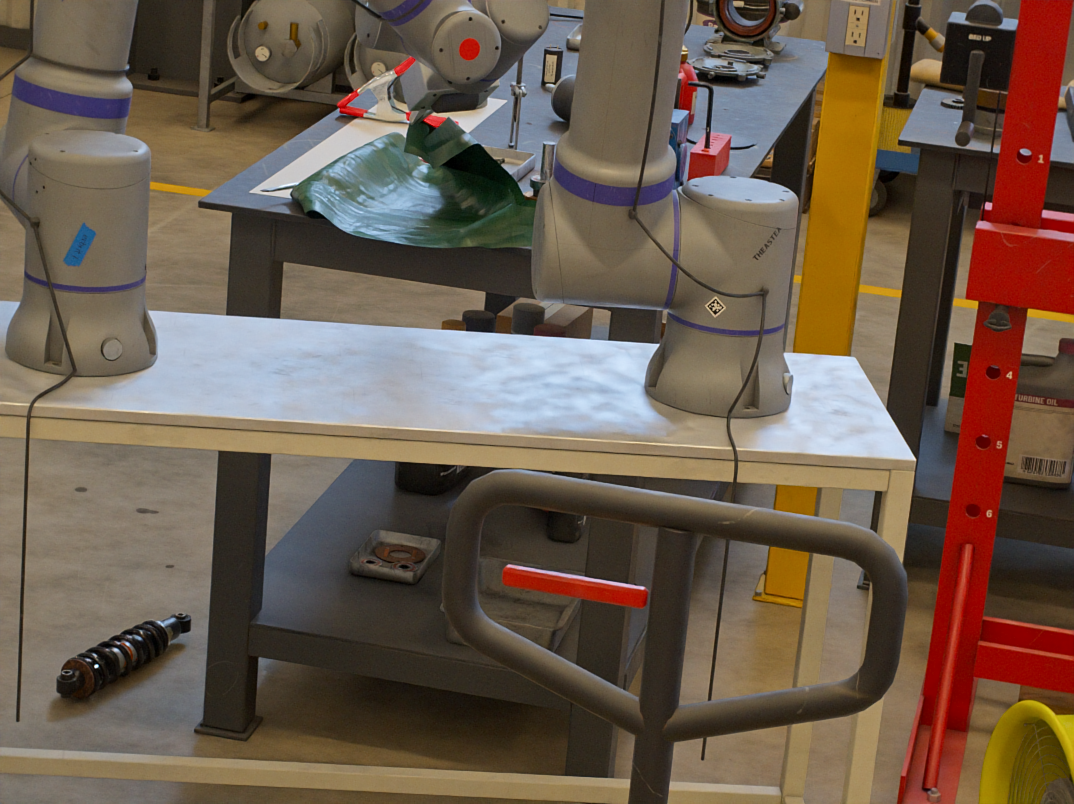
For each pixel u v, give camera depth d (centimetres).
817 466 362.0
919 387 530.3
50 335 364.5
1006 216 454.9
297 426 355.1
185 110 885.3
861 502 591.1
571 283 367.0
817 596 411.9
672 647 221.0
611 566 432.5
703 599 530.9
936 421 582.1
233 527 444.8
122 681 472.0
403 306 699.2
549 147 427.5
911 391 530.8
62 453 575.5
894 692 497.0
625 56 352.0
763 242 367.1
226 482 442.8
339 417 357.7
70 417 352.7
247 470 441.5
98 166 357.6
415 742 459.6
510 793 418.5
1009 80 448.3
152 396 359.0
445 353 387.9
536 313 559.9
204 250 731.8
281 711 466.4
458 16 375.5
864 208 508.9
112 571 517.7
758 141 501.2
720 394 370.9
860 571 552.4
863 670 218.6
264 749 452.1
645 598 221.3
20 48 950.4
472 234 415.8
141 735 452.9
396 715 469.0
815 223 511.4
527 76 537.7
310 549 481.7
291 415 356.8
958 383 572.2
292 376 372.0
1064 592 551.5
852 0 493.2
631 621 463.9
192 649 487.2
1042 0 444.1
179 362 373.4
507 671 441.4
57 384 358.4
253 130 867.5
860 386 390.7
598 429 362.5
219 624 450.1
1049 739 407.3
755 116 521.5
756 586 538.0
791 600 532.2
